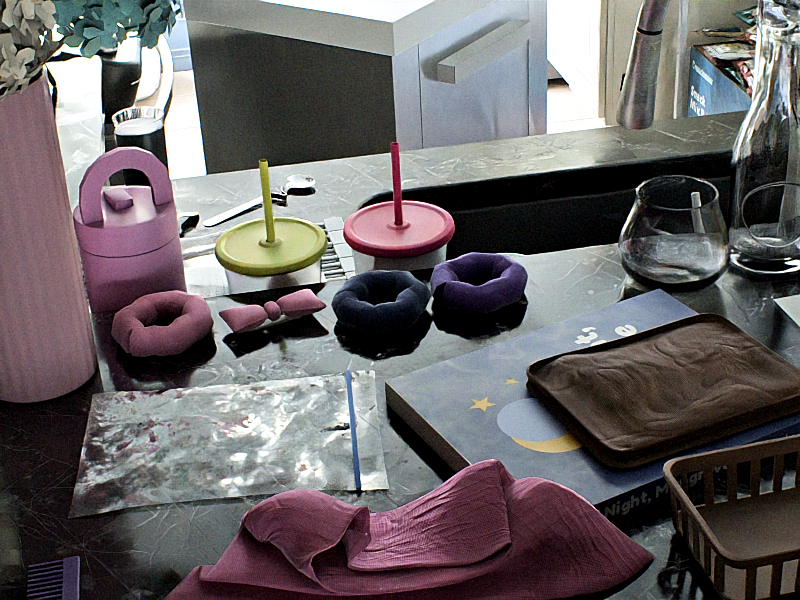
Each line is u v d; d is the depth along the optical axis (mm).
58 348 1103
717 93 3655
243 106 2898
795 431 1011
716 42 3962
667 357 1062
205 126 2988
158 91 4764
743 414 996
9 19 871
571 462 979
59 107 2127
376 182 1830
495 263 1241
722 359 1053
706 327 1102
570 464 977
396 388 1073
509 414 1035
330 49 2698
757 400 1007
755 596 878
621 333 1128
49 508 996
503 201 1840
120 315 1187
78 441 1067
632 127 1464
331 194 1804
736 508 951
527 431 1014
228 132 2957
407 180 1831
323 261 1636
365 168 1871
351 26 2639
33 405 1115
